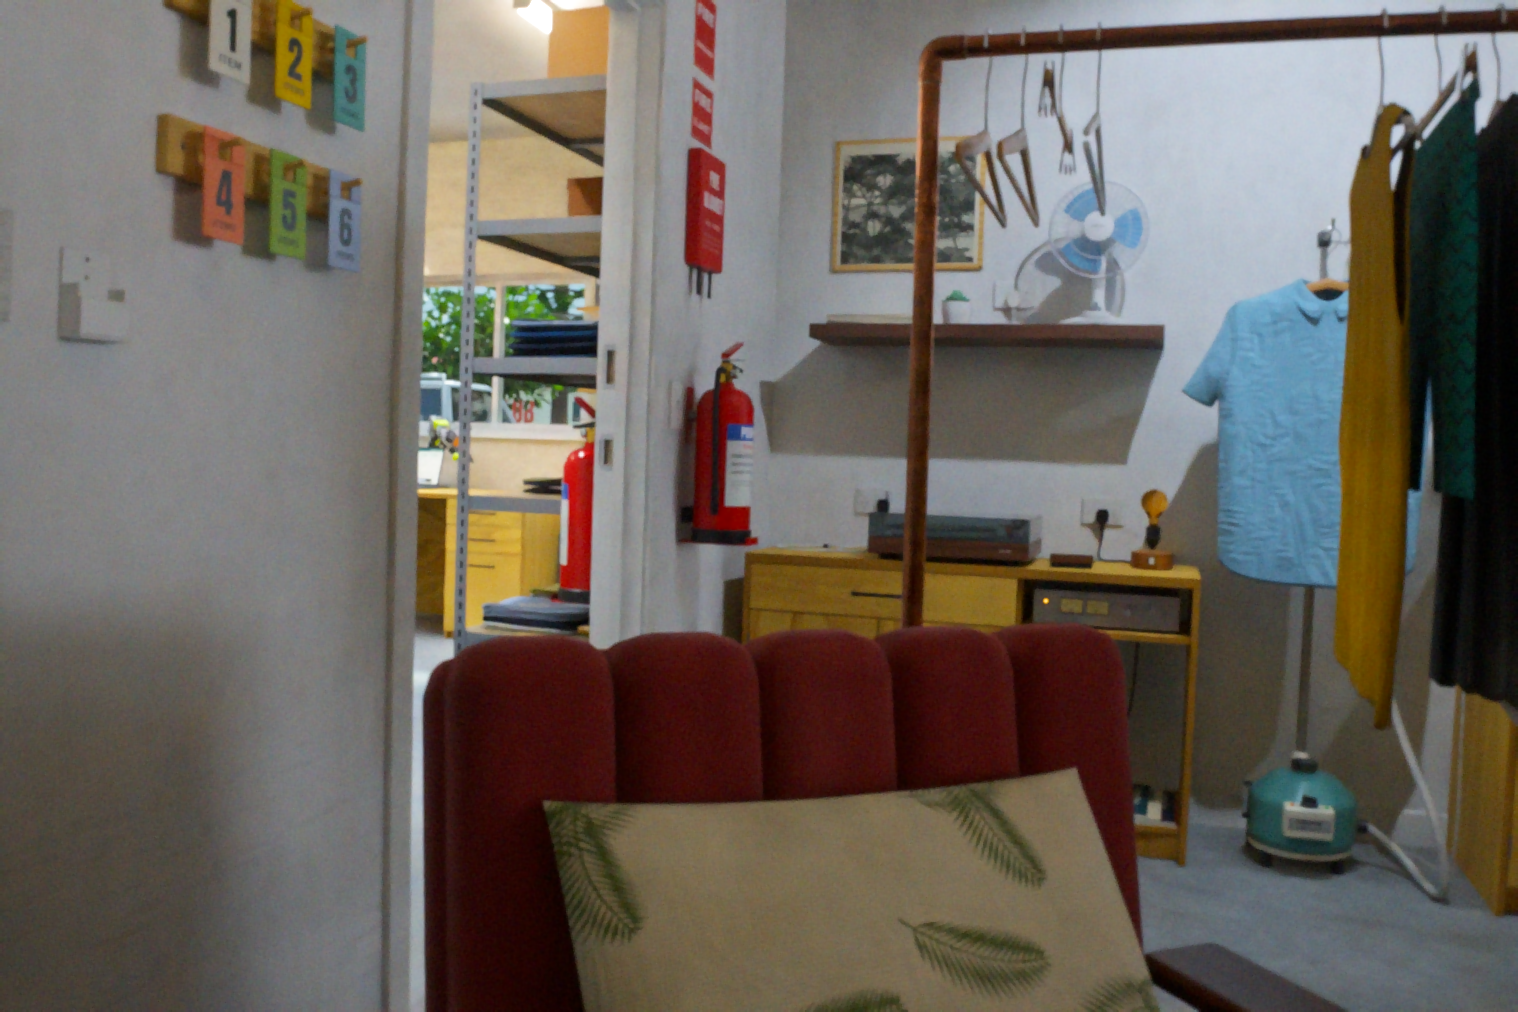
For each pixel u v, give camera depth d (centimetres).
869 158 368.8
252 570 164.9
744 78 344.1
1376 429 133.6
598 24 345.5
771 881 81.8
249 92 159.9
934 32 363.3
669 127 291.2
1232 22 143.6
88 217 136.4
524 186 685.8
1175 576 306.2
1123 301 348.0
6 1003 129.1
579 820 84.7
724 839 84.7
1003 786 95.1
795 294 378.2
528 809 86.8
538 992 85.1
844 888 82.3
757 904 80.1
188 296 151.6
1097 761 104.7
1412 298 147.1
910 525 156.6
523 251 369.5
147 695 147.8
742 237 348.1
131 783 145.7
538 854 86.6
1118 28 147.7
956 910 83.2
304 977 177.7
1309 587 317.0
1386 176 128.6
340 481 182.2
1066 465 353.8
